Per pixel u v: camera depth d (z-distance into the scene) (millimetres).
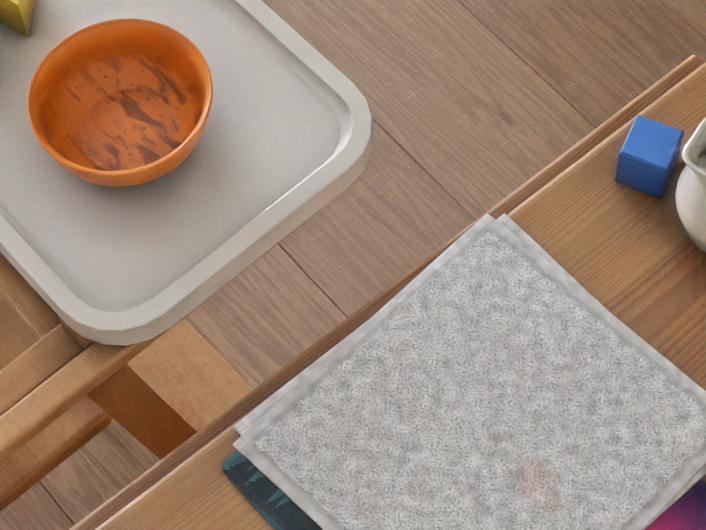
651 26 2270
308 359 1265
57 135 1310
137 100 1334
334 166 1292
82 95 1331
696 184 1210
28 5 1361
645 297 1254
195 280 1254
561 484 1181
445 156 2191
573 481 1182
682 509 1178
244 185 1302
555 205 1291
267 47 1357
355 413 1210
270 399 1222
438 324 1238
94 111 1331
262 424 1209
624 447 1192
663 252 1270
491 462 1190
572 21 2277
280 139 1319
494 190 2167
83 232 1289
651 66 2242
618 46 2257
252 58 1353
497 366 1222
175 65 1327
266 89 1339
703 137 1210
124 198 1300
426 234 2143
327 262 2130
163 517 1192
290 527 1183
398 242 2139
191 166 1311
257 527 1186
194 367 1704
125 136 1320
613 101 2220
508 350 1228
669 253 1270
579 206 1290
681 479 1179
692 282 1259
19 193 1306
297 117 1327
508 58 2254
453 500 1179
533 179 1326
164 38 1313
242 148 1316
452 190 2169
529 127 2206
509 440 1197
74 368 1259
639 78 2234
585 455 1190
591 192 1295
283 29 1349
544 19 2280
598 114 2212
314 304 2105
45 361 1283
